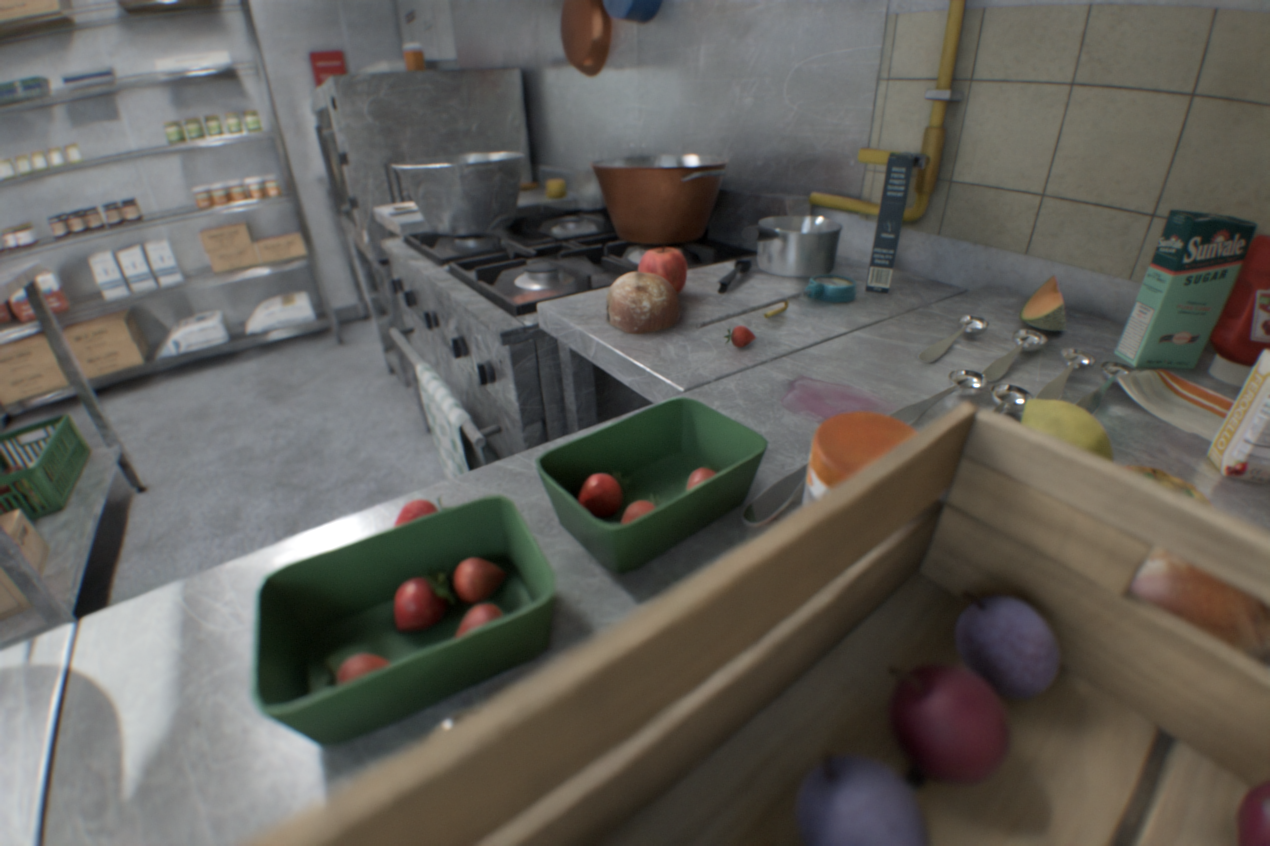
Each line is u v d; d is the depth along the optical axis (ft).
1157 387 1.653
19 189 6.938
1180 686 0.677
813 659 0.827
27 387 7.377
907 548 0.891
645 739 0.595
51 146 6.991
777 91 3.389
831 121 3.156
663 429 1.352
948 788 0.677
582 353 2.282
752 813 0.664
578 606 1.002
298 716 0.664
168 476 6.408
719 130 3.923
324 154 5.529
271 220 9.533
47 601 3.448
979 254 2.735
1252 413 1.199
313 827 0.340
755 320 2.283
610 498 1.143
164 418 7.741
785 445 1.457
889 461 0.706
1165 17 1.740
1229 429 1.277
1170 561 0.816
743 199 3.609
